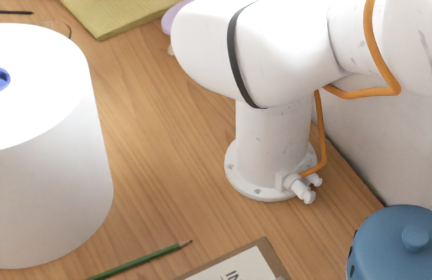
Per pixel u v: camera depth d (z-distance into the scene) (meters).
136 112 0.961
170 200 0.867
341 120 0.956
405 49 0.475
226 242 0.837
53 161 0.690
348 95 0.609
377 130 0.884
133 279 0.784
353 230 0.878
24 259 0.762
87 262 0.790
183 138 0.941
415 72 0.486
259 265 0.816
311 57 0.594
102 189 0.805
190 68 0.681
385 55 0.524
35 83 0.699
